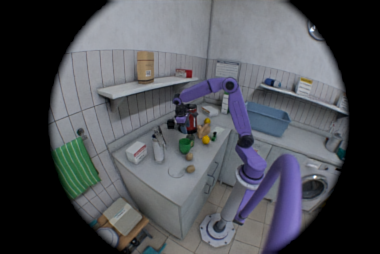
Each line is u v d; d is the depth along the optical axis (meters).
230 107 0.542
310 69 1.027
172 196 0.516
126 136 0.800
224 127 1.175
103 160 0.669
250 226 1.033
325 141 1.044
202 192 0.854
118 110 0.704
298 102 1.235
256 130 1.162
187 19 0.981
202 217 1.143
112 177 0.756
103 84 0.563
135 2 0.508
